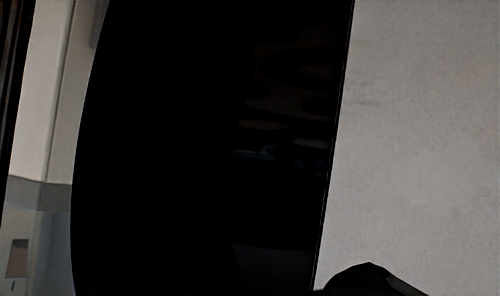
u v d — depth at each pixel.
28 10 0.209
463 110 0.874
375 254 0.922
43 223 1.144
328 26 0.226
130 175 0.223
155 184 0.222
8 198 0.737
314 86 0.220
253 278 0.223
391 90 0.935
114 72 0.228
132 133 0.224
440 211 0.877
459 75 0.882
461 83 0.879
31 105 0.717
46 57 0.712
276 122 0.219
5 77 0.187
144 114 0.224
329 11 0.228
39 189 0.707
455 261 0.859
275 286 0.223
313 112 0.218
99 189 0.225
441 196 0.879
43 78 0.710
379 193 0.929
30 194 0.715
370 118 0.949
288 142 0.217
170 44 0.228
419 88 0.912
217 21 0.230
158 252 0.226
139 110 0.224
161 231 0.224
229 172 0.219
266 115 0.220
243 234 0.220
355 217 0.946
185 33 0.229
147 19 0.232
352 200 0.951
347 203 0.955
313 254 0.217
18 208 1.099
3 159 0.207
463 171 0.866
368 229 0.932
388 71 0.940
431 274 0.875
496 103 0.850
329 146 0.216
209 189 0.220
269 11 0.229
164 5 0.233
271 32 0.227
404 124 0.919
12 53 0.190
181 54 0.227
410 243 0.896
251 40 0.226
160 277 0.230
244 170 0.218
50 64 0.706
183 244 0.224
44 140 0.699
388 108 0.935
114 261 0.231
